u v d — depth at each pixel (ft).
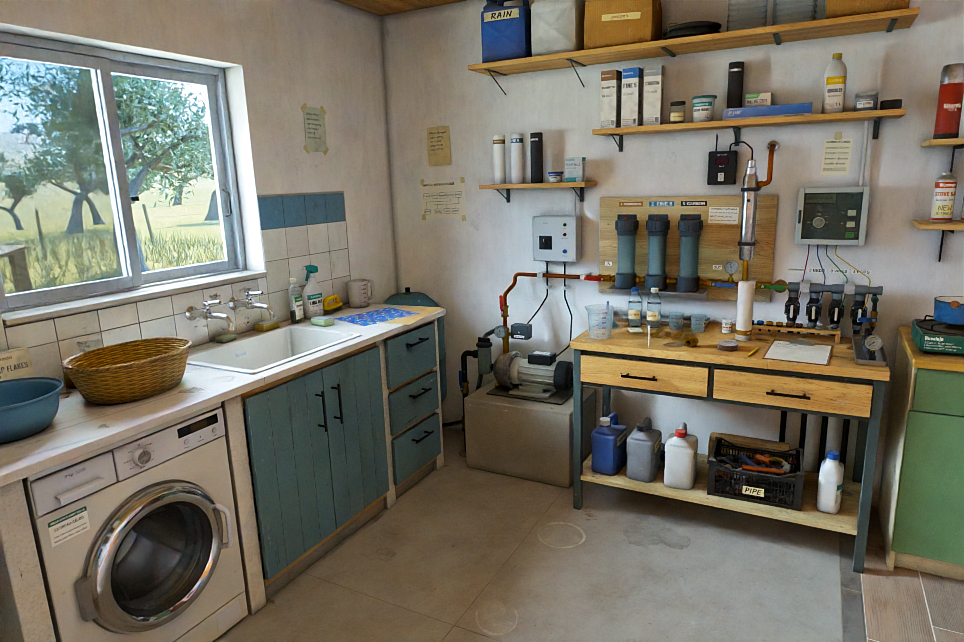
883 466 9.200
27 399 6.118
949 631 6.902
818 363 7.627
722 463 9.191
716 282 9.524
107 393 6.295
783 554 8.382
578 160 10.104
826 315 9.263
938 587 7.626
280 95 9.712
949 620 7.068
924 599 7.424
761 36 8.340
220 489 6.959
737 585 7.786
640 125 9.636
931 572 7.873
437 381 10.741
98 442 5.547
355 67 11.191
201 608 6.855
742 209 9.183
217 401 6.642
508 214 11.328
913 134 8.326
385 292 12.490
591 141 10.349
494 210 11.442
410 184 12.168
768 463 8.851
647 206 10.095
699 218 9.528
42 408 5.609
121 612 5.878
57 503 5.417
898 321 8.853
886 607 7.310
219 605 7.070
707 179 9.491
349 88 11.094
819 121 8.495
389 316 10.151
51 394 5.650
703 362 8.335
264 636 7.168
